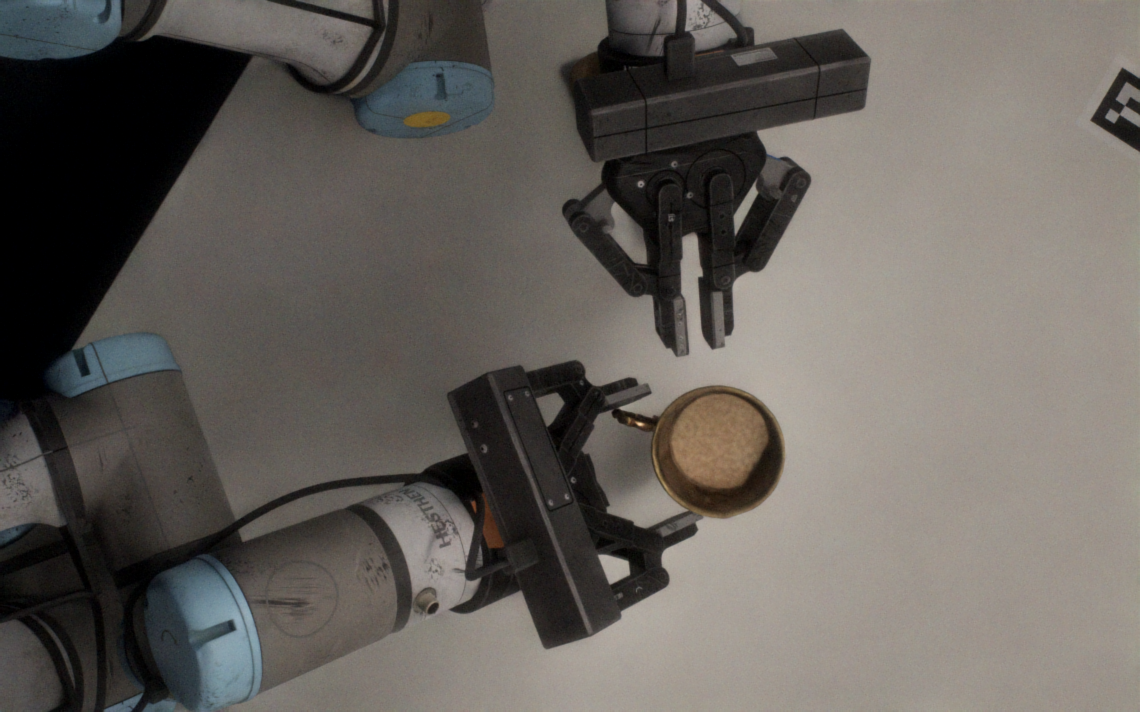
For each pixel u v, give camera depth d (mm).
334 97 866
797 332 846
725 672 825
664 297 594
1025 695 821
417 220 857
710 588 830
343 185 860
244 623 447
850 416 840
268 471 842
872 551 831
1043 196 853
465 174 860
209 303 854
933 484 835
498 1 871
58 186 1796
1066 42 863
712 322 609
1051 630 825
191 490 539
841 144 858
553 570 486
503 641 829
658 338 847
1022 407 839
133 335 548
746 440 683
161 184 1794
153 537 526
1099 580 827
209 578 453
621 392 634
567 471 582
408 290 853
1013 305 846
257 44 612
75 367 534
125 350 541
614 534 589
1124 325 843
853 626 827
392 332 850
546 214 856
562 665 827
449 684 827
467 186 859
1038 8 865
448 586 514
